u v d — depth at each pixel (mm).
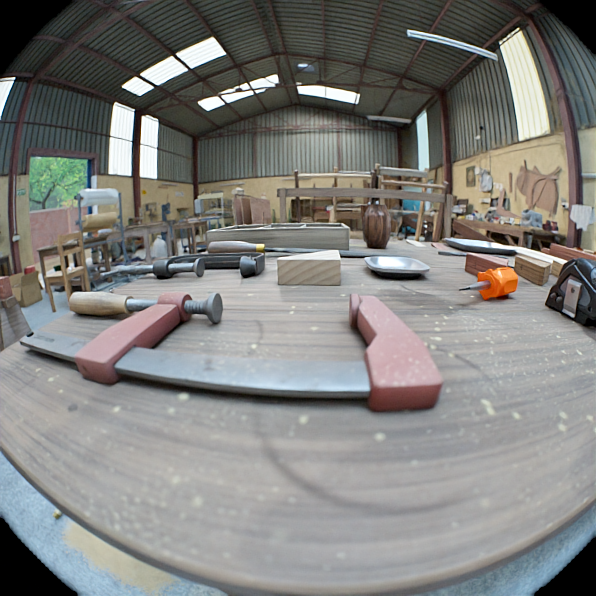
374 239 577
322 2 3185
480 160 4875
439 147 7237
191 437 92
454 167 6279
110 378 115
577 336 147
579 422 70
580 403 81
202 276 357
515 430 82
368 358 123
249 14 3772
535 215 2704
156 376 116
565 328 164
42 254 2841
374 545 50
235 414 108
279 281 305
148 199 8209
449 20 2737
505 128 3740
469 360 141
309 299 257
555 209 2785
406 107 8118
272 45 5429
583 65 894
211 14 3389
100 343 128
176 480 70
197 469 77
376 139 10525
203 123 9827
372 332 150
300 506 65
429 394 102
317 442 93
